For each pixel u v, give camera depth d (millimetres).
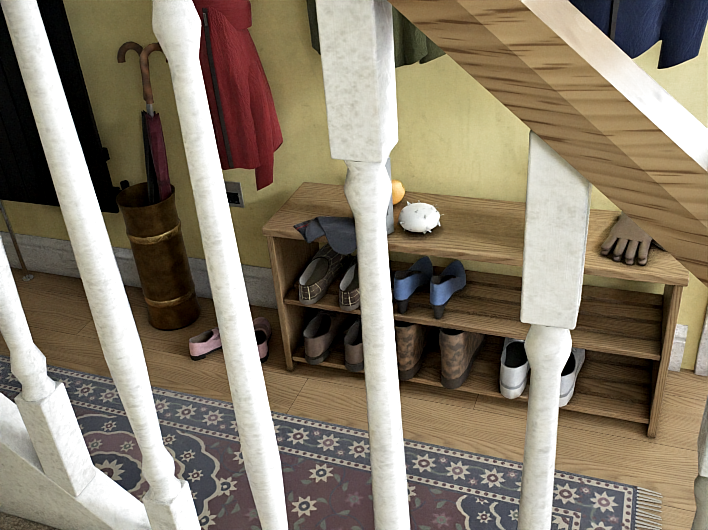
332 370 2180
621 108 350
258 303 2480
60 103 502
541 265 424
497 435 1915
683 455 1814
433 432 1941
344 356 2143
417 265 2088
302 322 2207
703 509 482
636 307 1903
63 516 765
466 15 351
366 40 390
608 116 353
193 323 2430
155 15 431
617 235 1739
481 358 2103
